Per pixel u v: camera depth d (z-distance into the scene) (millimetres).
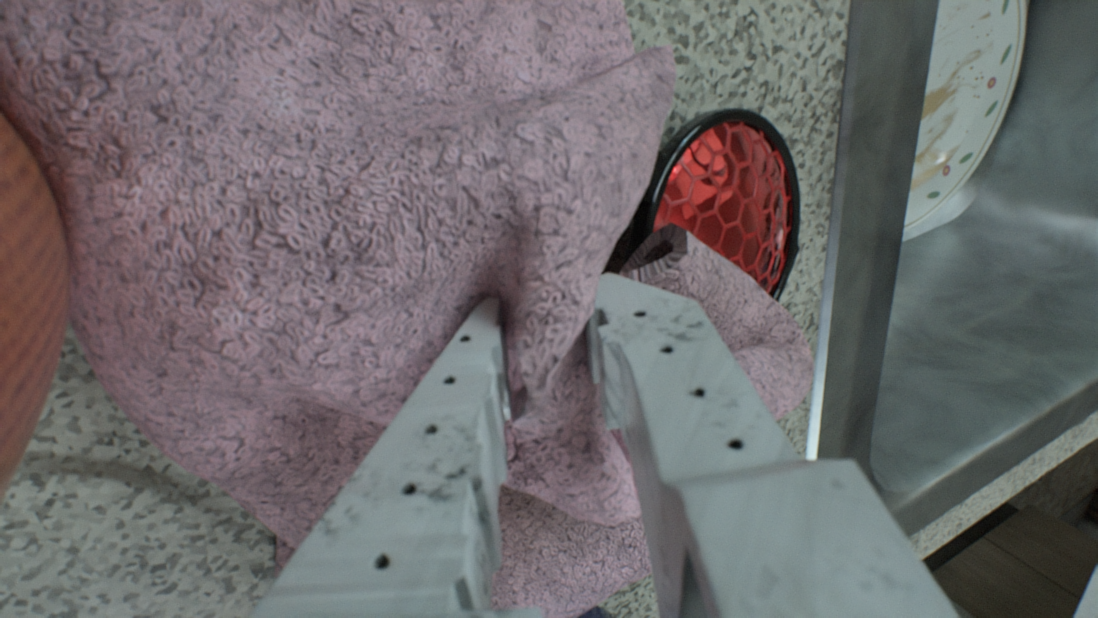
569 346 104
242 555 164
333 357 105
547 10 128
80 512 141
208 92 100
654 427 83
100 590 150
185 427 120
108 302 102
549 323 102
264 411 127
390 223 96
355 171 98
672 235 147
